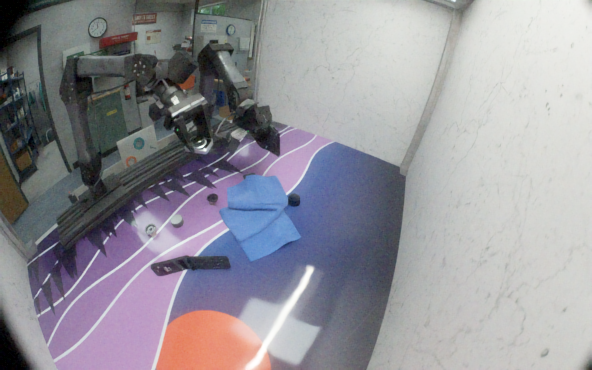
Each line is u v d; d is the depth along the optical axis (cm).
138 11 266.3
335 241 56.8
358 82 89.4
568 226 6.3
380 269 50.7
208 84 65.7
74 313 17.4
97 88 148.4
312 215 63.8
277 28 89.3
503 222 16.3
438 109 67.9
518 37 14.7
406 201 74.0
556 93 8.7
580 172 5.7
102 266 31.2
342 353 31.5
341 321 37.8
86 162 33.8
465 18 43.4
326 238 57.2
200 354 25.8
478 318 12.9
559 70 7.4
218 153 83.2
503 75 21.2
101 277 28.9
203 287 38.2
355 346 33.0
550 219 8.8
